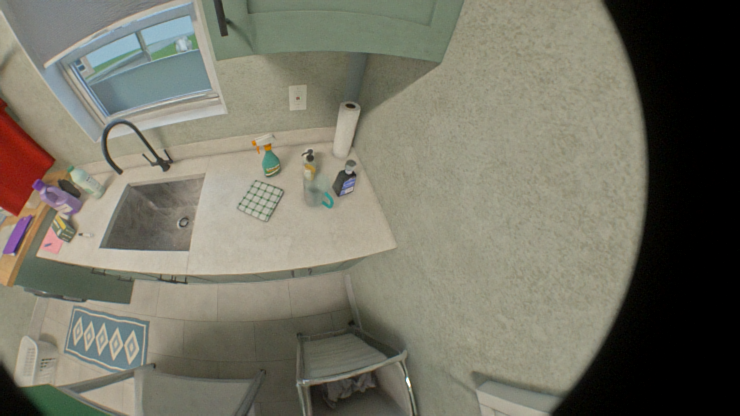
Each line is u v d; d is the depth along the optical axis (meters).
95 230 0.588
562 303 0.083
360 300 0.951
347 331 0.996
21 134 0.405
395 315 0.557
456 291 0.298
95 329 0.802
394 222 0.591
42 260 0.467
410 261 0.493
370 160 0.744
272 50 0.266
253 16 0.218
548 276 0.115
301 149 0.913
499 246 0.210
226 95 0.674
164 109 0.756
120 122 0.526
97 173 0.838
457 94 0.281
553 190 0.124
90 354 0.649
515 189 0.186
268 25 0.232
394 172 0.571
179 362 0.802
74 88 0.514
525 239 0.163
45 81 0.364
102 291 0.816
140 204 0.867
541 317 0.106
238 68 0.595
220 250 0.578
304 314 1.093
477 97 0.237
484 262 0.238
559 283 0.096
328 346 0.719
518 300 0.153
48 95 0.410
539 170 0.145
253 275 0.832
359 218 0.652
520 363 0.106
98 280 0.815
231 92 0.668
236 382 0.649
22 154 0.412
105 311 0.930
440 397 0.240
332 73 0.660
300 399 0.342
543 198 0.139
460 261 0.300
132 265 0.510
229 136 0.845
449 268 0.330
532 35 0.110
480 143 0.249
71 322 0.762
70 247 0.511
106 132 0.459
